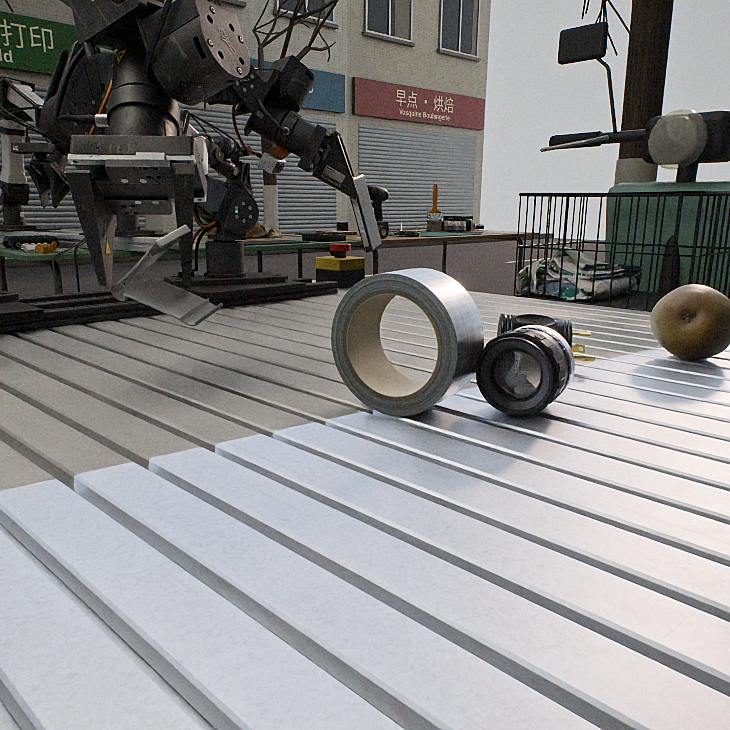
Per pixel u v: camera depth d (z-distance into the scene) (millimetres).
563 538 325
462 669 234
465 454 432
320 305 1047
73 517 344
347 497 368
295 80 1084
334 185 1095
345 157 1076
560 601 276
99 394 566
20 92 2021
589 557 312
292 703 218
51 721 211
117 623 268
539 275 1308
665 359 705
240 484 384
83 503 360
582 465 415
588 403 544
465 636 256
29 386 583
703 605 279
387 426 484
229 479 391
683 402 549
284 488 379
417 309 1014
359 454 430
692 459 427
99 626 259
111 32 595
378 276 490
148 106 578
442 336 472
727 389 588
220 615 263
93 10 575
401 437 462
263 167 1082
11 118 1951
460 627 258
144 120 573
